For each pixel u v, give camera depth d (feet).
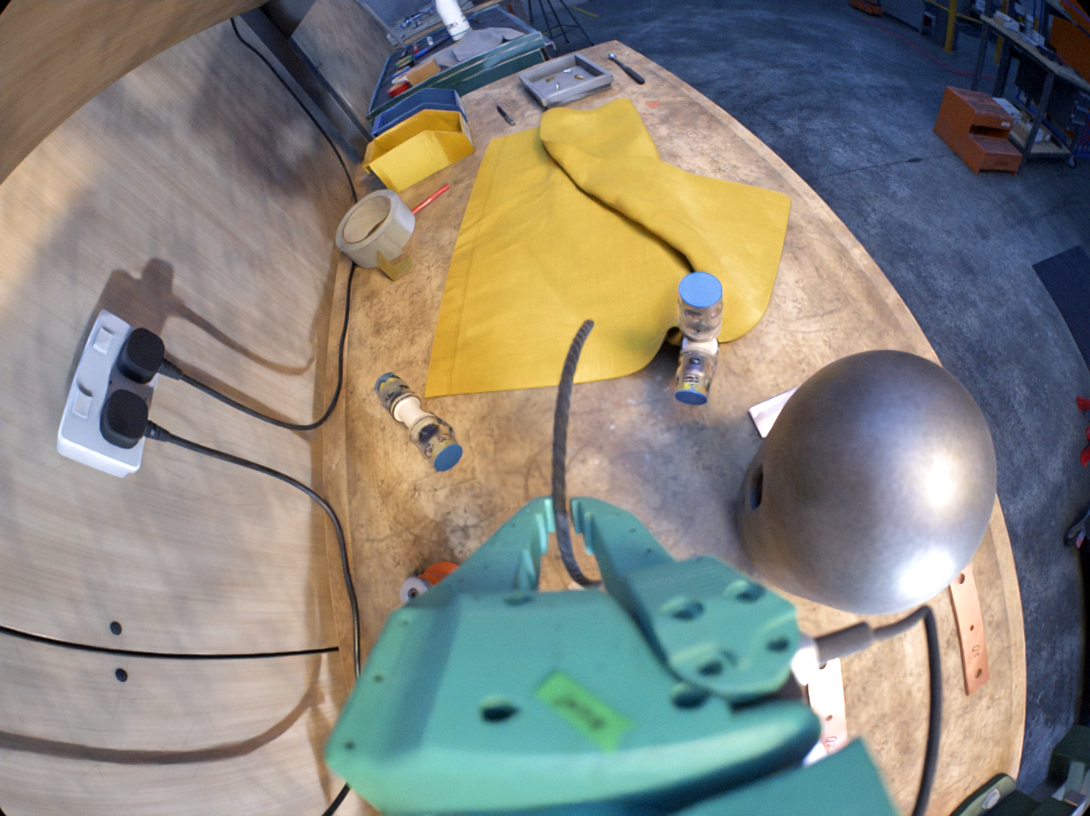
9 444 0.303
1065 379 2.030
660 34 7.433
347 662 1.027
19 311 0.342
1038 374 2.310
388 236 1.543
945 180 3.538
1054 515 1.773
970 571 0.546
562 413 0.396
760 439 0.893
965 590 0.536
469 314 1.331
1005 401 2.515
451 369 1.270
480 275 1.386
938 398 0.287
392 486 1.198
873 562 0.302
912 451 0.283
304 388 1.500
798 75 5.334
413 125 1.811
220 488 0.966
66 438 0.435
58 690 0.218
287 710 0.830
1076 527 1.404
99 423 0.537
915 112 4.105
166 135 0.841
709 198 1.188
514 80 2.063
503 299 1.305
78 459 0.504
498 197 1.536
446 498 1.120
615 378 1.080
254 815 0.488
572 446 1.052
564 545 0.402
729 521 0.853
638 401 1.035
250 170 1.367
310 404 1.510
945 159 3.618
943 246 3.338
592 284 1.208
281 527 1.156
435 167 1.804
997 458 2.418
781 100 5.165
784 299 0.990
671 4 8.461
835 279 0.951
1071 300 2.048
